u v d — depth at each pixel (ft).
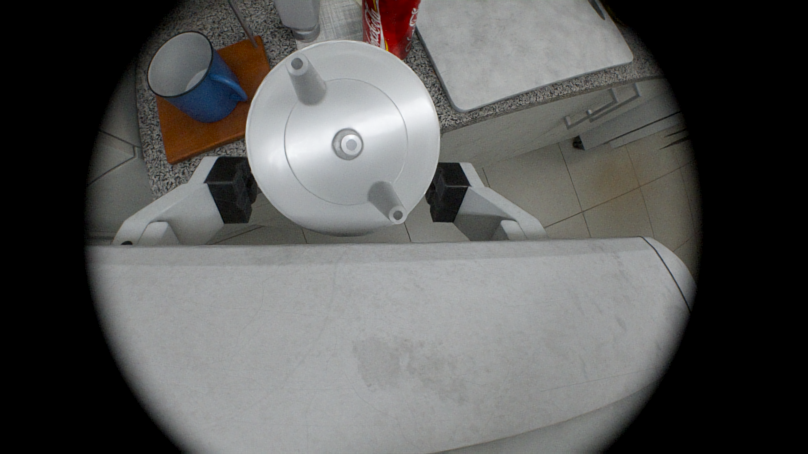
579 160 4.398
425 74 1.221
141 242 0.188
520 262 0.190
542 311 0.165
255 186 0.320
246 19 1.166
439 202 0.321
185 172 1.108
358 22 1.202
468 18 1.219
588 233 4.339
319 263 0.168
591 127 3.479
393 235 4.065
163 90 0.917
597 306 0.171
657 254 0.216
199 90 0.870
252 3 1.172
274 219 2.299
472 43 1.212
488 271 0.181
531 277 0.182
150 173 1.093
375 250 0.184
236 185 0.261
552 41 1.252
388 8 0.854
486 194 0.289
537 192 4.296
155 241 0.191
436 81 1.224
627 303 0.176
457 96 1.190
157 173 1.096
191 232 0.250
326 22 1.189
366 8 0.903
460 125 1.268
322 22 1.188
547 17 1.260
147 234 0.194
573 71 1.252
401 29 0.967
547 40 1.250
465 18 1.217
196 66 1.037
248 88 1.105
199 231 0.259
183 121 1.074
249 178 0.309
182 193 0.234
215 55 0.880
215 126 1.085
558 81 1.258
